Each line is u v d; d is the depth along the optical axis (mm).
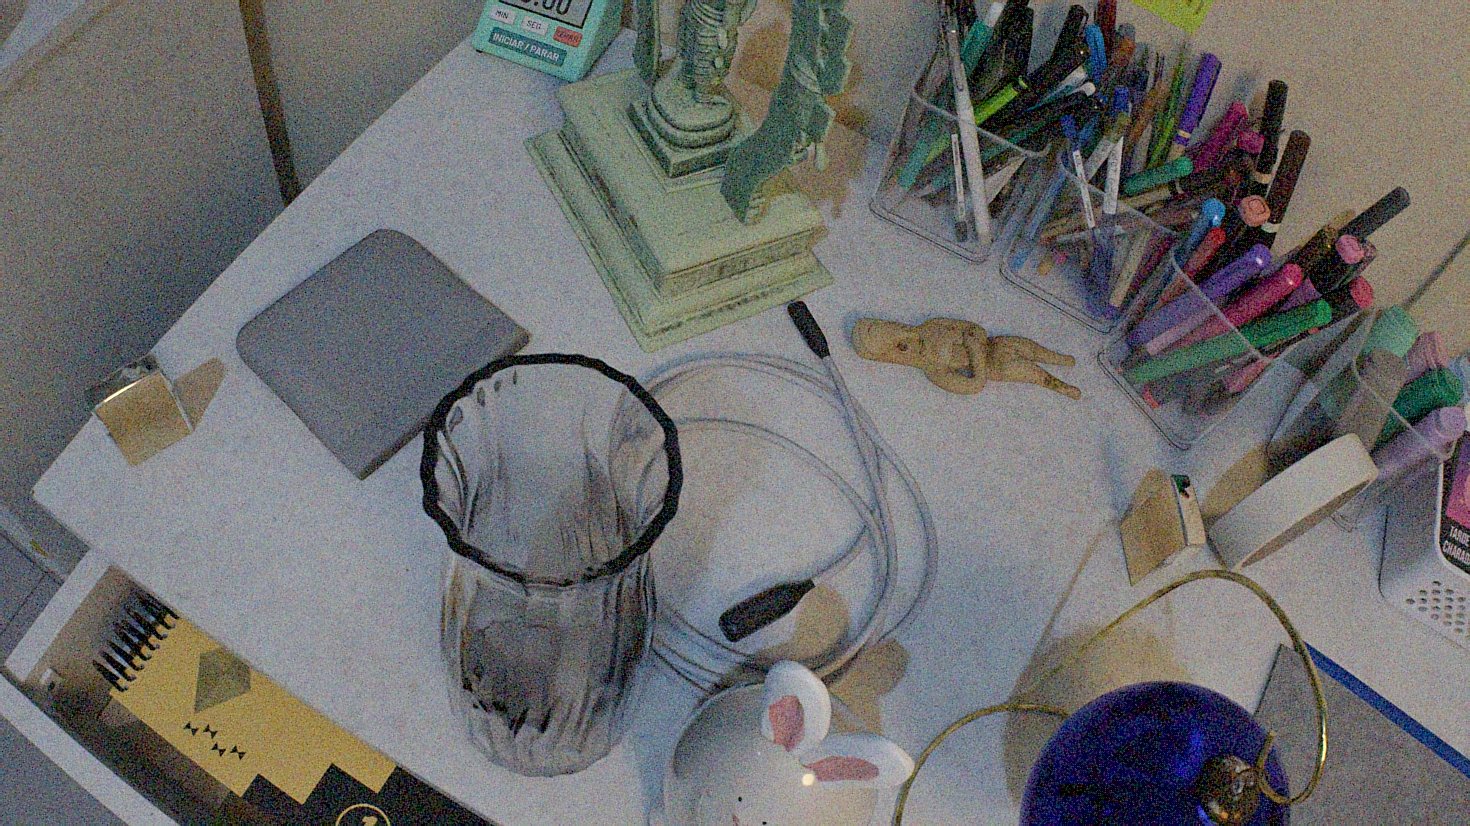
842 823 351
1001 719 461
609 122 540
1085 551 511
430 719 429
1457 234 475
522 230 568
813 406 534
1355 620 510
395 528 471
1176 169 466
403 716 428
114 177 759
